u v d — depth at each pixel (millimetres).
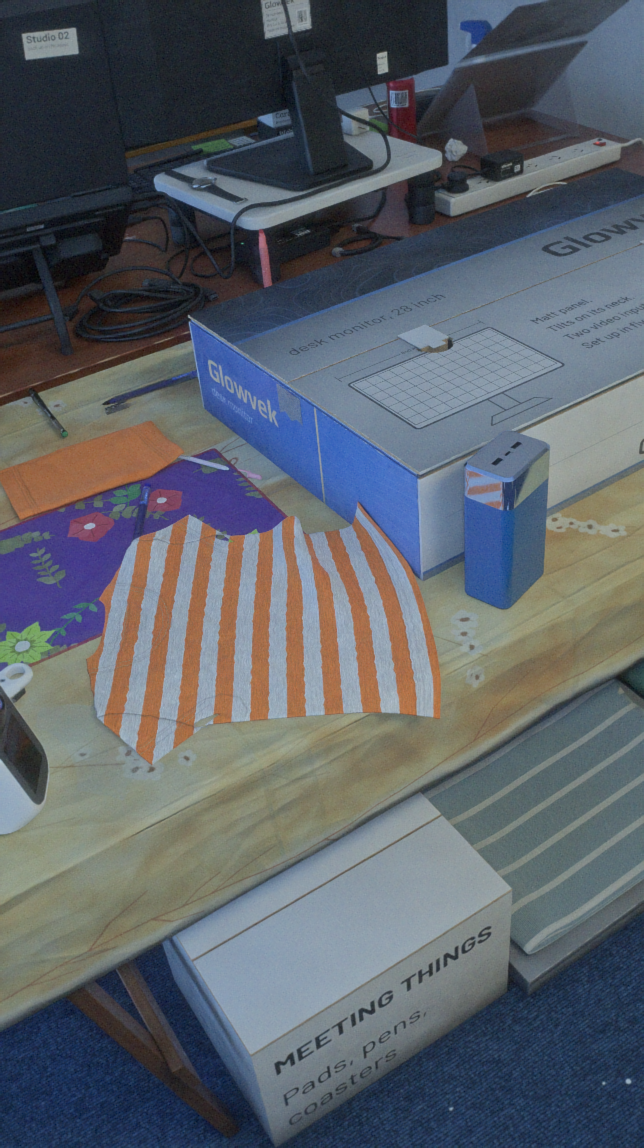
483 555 1036
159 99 1579
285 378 1191
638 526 1150
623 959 1561
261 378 1235
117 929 933
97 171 1509
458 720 1045
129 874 905
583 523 1163
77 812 906
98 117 1464
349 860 1435
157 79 1562
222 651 1048
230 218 1655
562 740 1826
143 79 1557
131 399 1462
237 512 1232
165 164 2159
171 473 1307
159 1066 1226
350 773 997
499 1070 1448
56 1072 1496
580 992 1526
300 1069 1316
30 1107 1458
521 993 1534
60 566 1180
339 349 1235
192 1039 1520
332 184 1685
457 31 2771
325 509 1223
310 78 1587
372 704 973
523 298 1301
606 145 1996
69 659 1061
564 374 1148
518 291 1318
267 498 1248
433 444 1061
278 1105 1333
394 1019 1385
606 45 2359
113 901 912
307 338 1263
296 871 1429
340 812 1019
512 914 1561
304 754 948
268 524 1208
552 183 1891
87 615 1110
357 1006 1312
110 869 890
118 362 1555
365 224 1865
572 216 1494
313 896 1396
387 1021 1377
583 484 1184
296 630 1063
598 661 1129
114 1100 1458
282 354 1237
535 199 1555
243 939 1354
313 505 1231
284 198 1672
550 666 1085
